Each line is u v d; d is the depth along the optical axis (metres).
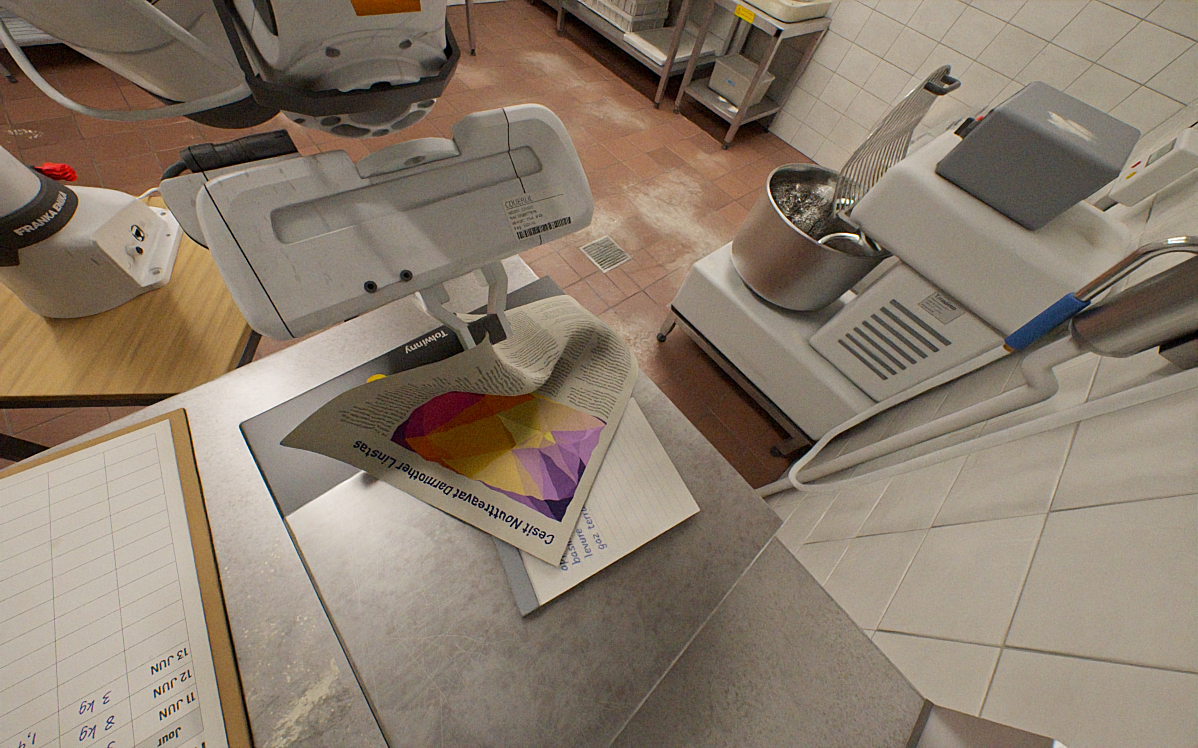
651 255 1.928
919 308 0.912
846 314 1.053
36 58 1.906
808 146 2.686
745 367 1.354
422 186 0.200
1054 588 0.381
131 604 0.294
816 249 1.003
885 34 2.132
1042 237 0.727
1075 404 0.579
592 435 0.304
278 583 0.319
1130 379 0.539
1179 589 0.309
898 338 0.977
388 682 0.218
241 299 0.168
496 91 2.471
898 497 0.723
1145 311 0.474
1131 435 0.462
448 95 2.355
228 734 0.269
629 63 3.015
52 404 0.485
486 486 0.271
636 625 0.253
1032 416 0.631
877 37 2.162
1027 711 0.316
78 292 0.500
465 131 0.201
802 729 0.328
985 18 1.851
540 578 0.251
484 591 0.248
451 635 0.234
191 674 0.280
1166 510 0.365
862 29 2.192
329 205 0.182
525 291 0.395
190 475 0.344
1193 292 0.441
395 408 0.267
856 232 1.233
